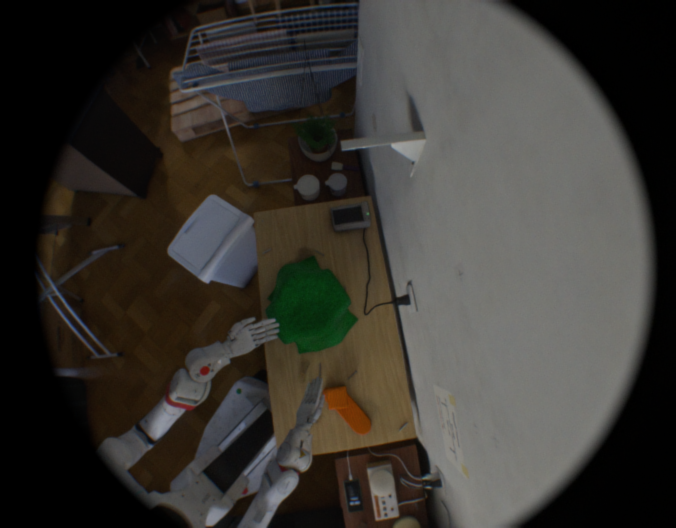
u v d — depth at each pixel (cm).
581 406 24.2
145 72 242.4
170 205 204.6
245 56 136.4
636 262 17.3
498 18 26.0
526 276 31.8
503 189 33.6
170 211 203.4
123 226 200.7
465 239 46.2
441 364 67.8
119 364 175.8
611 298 20.2
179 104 211.9
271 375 102.5
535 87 24.4
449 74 40.8
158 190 207.9
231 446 102.1
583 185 21.6
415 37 49.8
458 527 83.1
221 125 219.8
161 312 184.9
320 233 116.0
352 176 142.6
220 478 86.4
